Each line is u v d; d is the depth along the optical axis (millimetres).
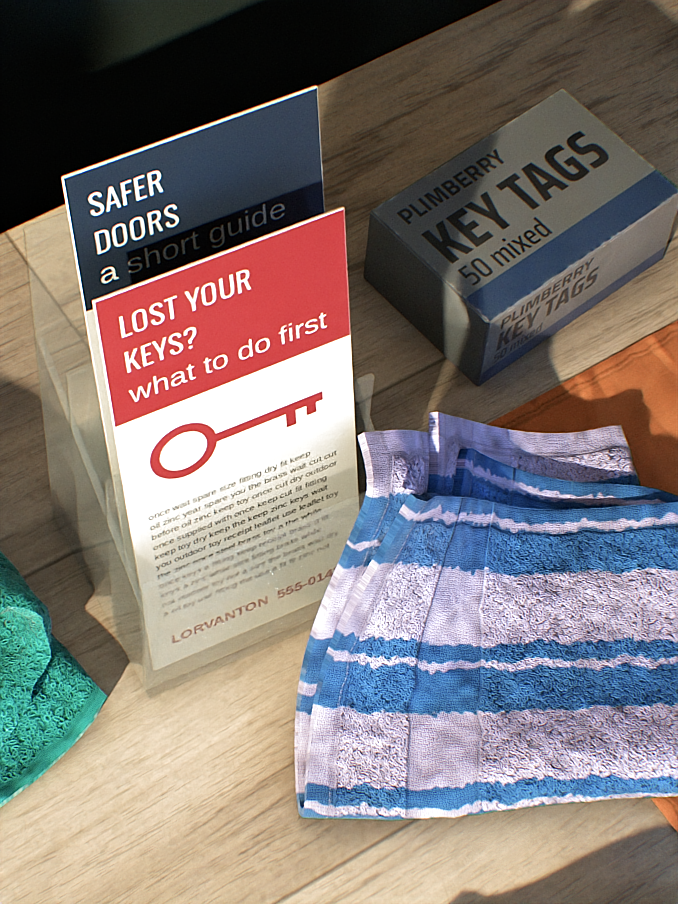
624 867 912
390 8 1355
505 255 1010
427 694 930
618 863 913
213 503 891
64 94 1242
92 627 960
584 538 972
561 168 1038
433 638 939
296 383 867
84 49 1223
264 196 830
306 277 831
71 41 1212
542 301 1013
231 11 1270
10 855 905
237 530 909
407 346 1043
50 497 993
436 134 1111
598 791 911
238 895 900
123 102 1277
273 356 851
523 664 940
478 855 913
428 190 1028
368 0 1336
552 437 1002
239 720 940
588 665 940
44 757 922
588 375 1038
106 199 795
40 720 926
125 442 845
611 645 946
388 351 1041
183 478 873
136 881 901
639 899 905
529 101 1125
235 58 1306
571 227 1020
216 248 836
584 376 1037
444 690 932
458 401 1028
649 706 929
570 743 915
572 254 1012
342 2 1323
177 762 929
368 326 1048
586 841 918
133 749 931
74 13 1196
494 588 956
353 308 1054
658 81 1135
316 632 911
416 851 912
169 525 888
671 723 922
